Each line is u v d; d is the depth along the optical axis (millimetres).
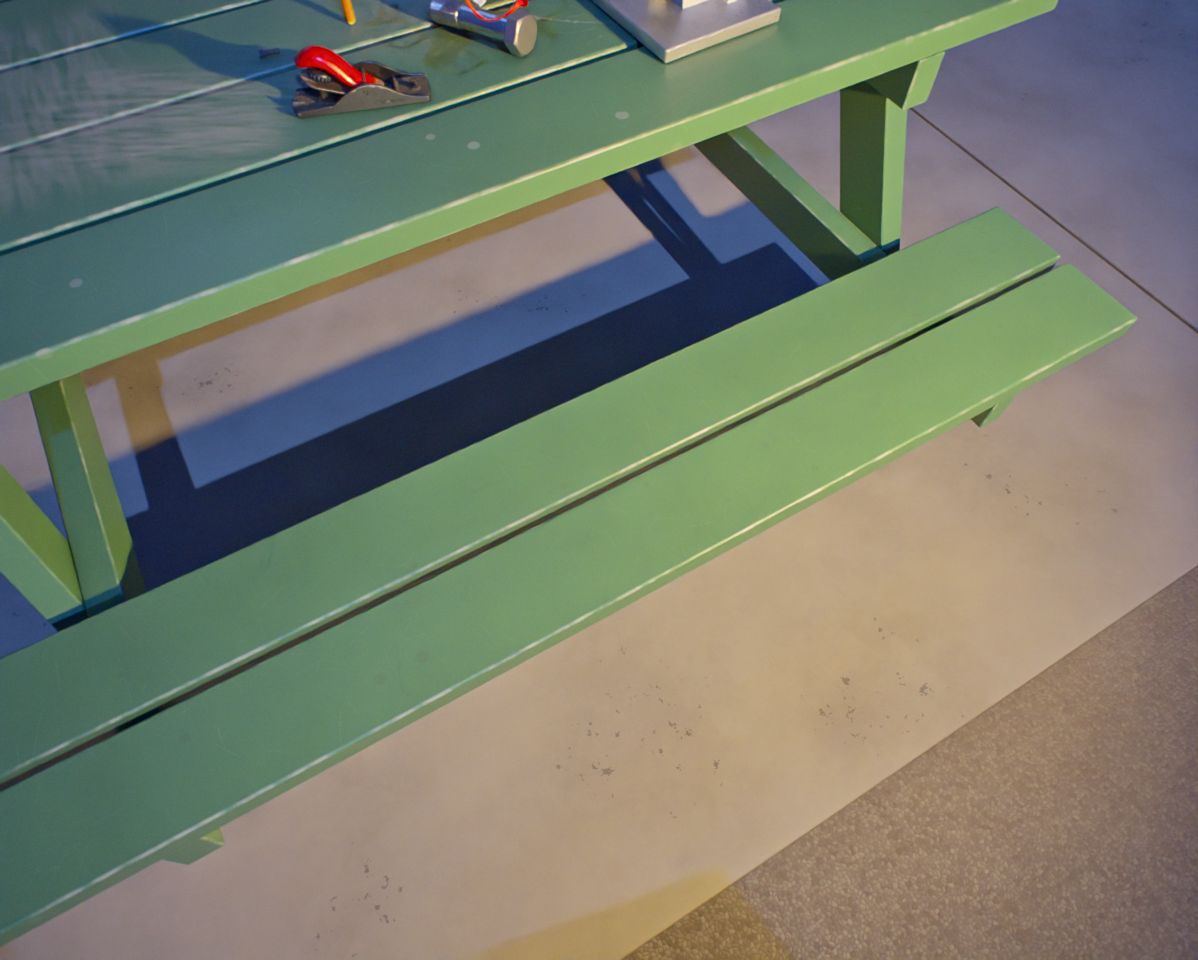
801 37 882
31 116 797
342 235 710
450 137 785
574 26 890
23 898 689
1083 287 1086
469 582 849
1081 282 1091
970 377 1002
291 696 783
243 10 902
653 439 948
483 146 778
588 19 898
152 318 665
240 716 773
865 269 1101
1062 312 1061
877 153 1097
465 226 762
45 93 817
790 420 964
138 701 780
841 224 1199
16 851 709
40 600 841
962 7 918
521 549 870
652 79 839
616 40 876
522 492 908
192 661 801
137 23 886
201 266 689
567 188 792
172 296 670
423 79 826
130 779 741
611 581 851
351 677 794
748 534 899
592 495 931
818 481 919
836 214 1211
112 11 898
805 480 920
